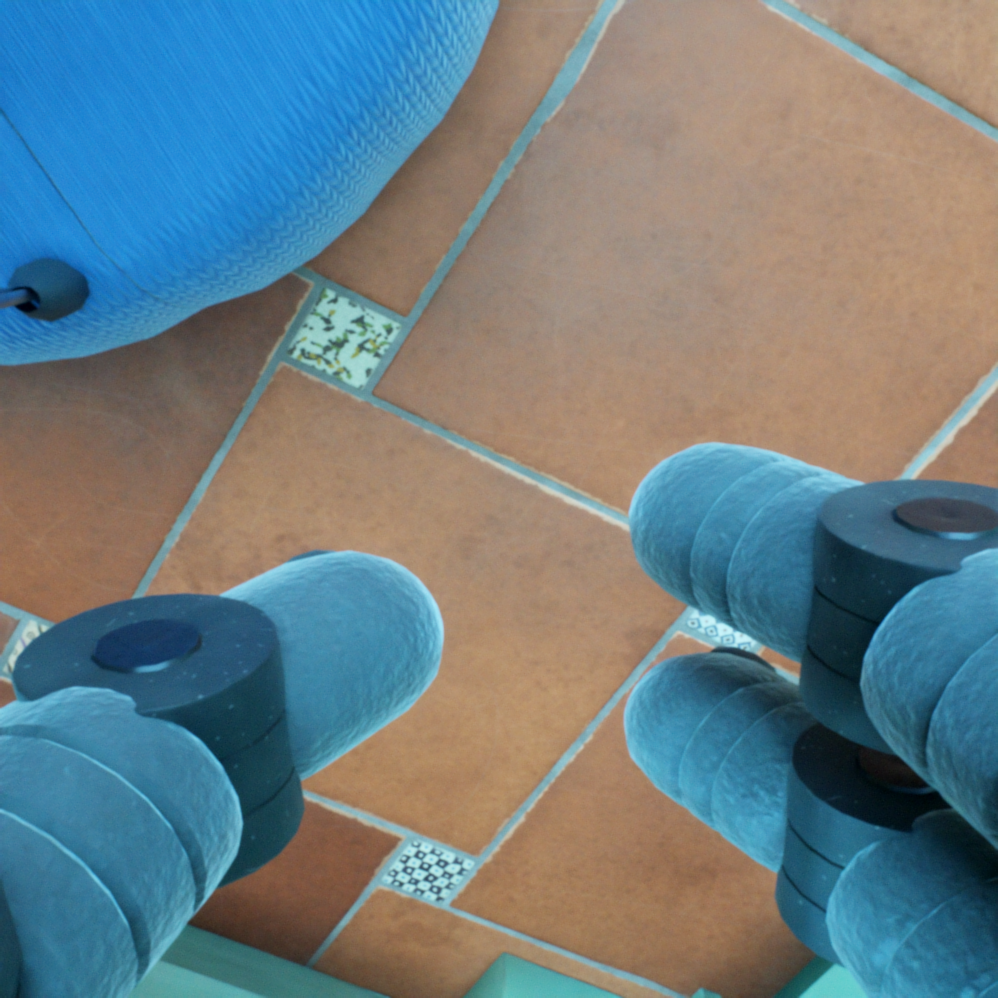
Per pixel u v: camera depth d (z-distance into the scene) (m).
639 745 0.130
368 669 0.115
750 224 0.625
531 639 0.742
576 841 0.817
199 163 0.440
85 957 0.080
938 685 0.083
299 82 0.428
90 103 0.430
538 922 0.851
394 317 0.649
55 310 0.446
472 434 0.679
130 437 0.680
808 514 0.102
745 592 0.105
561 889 0.837
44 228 0.451
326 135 0.447
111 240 0.453
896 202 0.619
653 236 0.628
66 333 0.492
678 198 0.619
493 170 0.613
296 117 0.437
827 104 0.597
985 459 0.686
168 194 0.445
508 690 0.760
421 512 0.702
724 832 0.121
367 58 0.432
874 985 0.098
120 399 0.669
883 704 0.089
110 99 0.430
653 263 0.634
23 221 0.450
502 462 0.689
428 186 0.616
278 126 0.436
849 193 0.617
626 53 0.587
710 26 0.581
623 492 0.696
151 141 0.436
